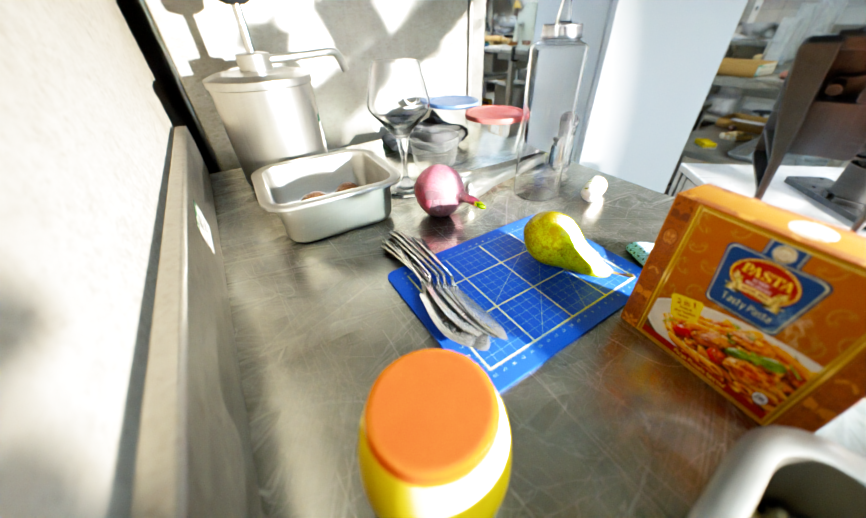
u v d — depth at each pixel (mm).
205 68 565
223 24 550
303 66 643
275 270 366
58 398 116
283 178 467
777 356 197
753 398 216
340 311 312
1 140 142
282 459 207
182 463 127
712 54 1187
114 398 145
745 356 213
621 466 200
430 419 153
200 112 591
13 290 116
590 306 305
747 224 191
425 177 415
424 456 140
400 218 456
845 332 167
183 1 512
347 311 312
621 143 1317
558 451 207
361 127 767
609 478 195
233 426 193
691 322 239
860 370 166
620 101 1205
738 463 143
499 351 267
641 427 218
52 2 265
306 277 355
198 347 190
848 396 173
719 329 223
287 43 611
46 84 201
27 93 176
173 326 183
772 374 202
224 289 322
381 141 749
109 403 141
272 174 455
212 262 319
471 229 428
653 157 1402
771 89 1295
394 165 623
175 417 141
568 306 306
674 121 1319
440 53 783
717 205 206
